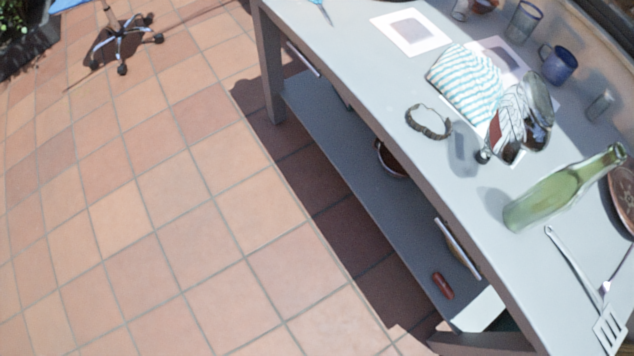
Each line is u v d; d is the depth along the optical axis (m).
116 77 1.631
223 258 1.198
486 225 0.481
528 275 0.441
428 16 0.720
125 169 1.362
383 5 0.731
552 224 0.479
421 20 0.706
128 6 1.977
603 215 0.485
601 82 0.603
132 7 1.965
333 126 1.206
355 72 0.619
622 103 0.565
